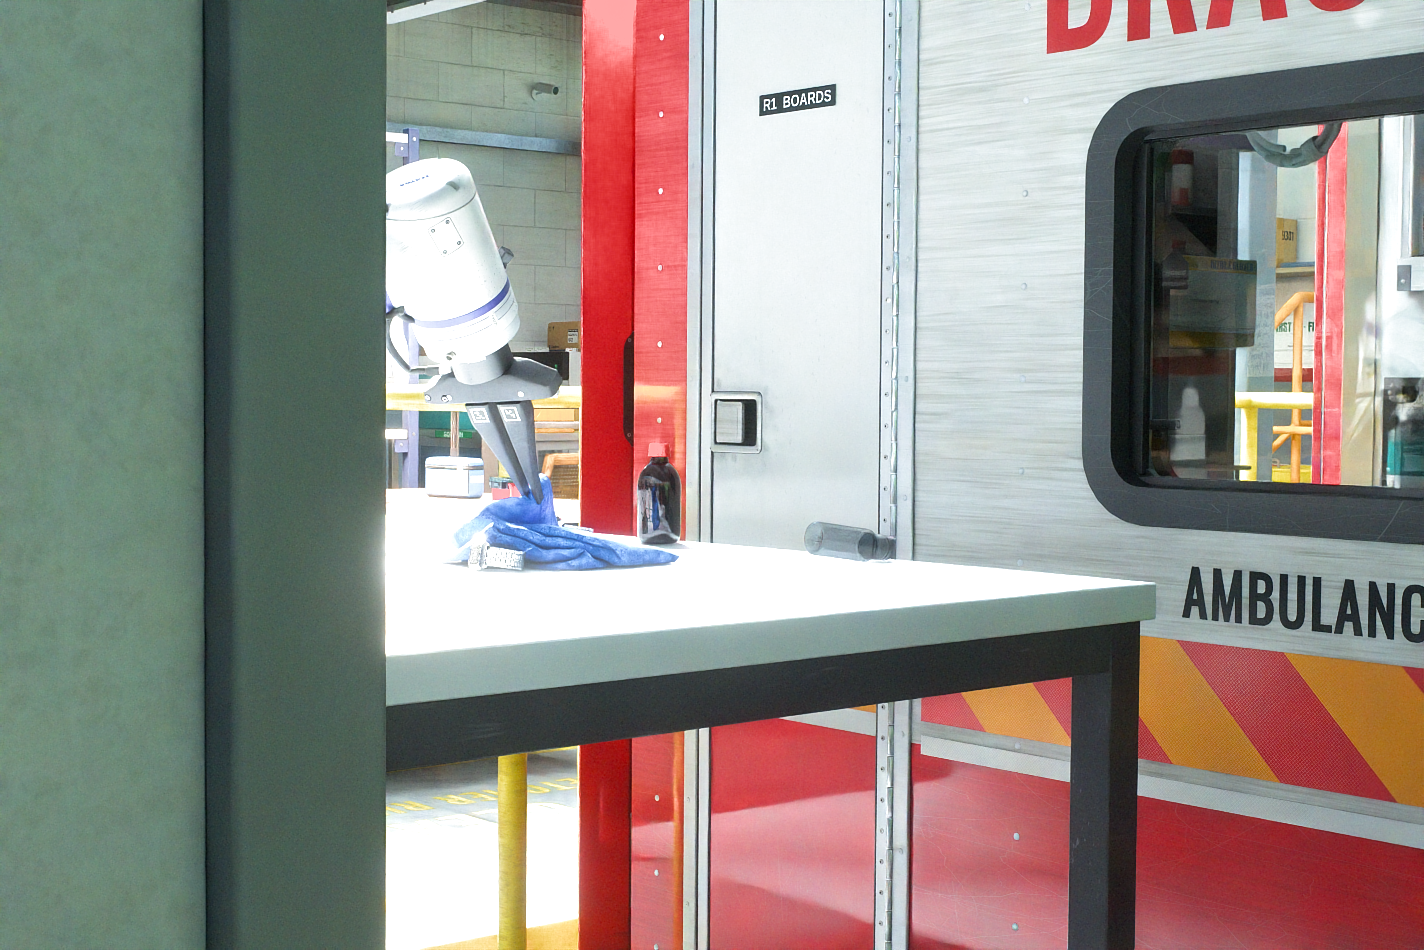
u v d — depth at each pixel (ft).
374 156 1.946
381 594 1.969
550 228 40.436
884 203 8.648
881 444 8.693
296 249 1.897
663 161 9.775
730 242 9.415
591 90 10.245
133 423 1.856
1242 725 7.358
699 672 5.094
